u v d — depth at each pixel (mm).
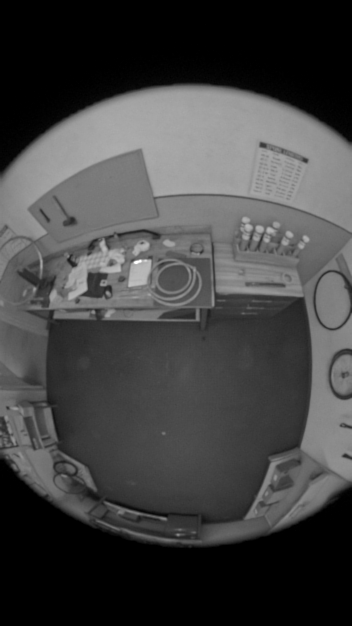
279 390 1491
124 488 1020
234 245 1083
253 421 1402
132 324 1829
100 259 1059
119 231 1029
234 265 1105
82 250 1128
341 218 588
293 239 967
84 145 238
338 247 898
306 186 493
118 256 1035
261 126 197
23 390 1066
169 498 975
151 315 1635
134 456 1291
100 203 710
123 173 527
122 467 1205
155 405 1531
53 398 1527
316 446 832
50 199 472
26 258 1014
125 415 1492
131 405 1534
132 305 920
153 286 940
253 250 1004
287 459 1012
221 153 438
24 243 779
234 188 671
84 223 848
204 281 940
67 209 660
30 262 1112
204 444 1348
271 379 1543
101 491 900
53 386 1591
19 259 972
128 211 831
